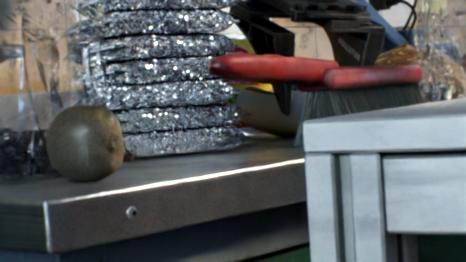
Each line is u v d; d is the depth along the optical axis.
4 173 0.632
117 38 0.786
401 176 0.458
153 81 0.787
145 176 0.633
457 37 2.320
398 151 0.457
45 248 0.531
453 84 1.311
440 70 1.315
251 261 0.690
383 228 0.464
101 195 0.556
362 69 0.811
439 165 0.448
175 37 0.797
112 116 0.613
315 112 0.808
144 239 0.608
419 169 0.453
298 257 0.727
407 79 0.868
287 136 0.966
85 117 0.607
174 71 0.795
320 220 0.481
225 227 0.662
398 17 2.126
